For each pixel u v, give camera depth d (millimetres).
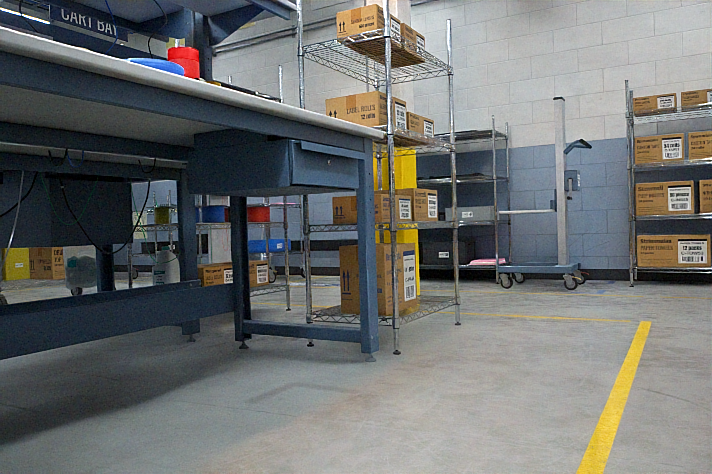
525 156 5293
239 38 6939
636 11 4790
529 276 5306
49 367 2339
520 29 5276
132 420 1646
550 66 5155
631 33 4816
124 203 2744
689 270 4657
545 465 1254
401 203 2623
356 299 2538
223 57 7076
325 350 2515
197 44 2525
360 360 2306
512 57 5321
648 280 4811
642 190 4462
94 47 2120
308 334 2398
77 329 1929
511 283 4573
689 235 4310
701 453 1281
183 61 1534
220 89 1498
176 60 1533
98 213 2621
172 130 1955
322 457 1341
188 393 1908
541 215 5239
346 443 1424
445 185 5654
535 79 5224
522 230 5329
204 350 2592
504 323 3037
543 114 5200
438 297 3048
